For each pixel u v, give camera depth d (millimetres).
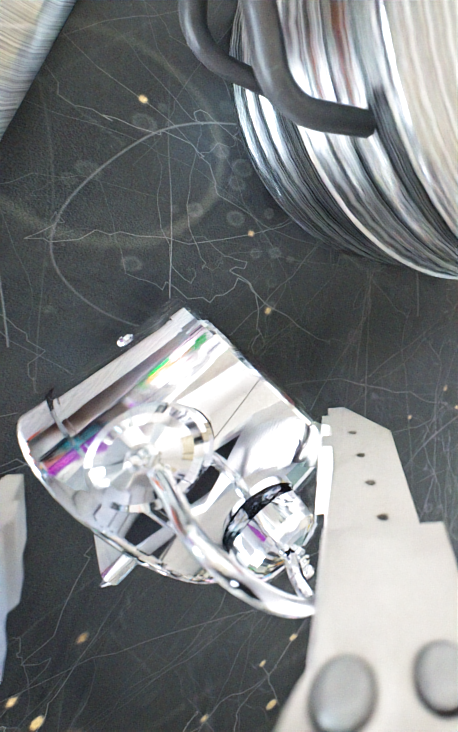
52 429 83
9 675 128
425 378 222
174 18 132
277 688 188
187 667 161
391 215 104
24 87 113
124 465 68
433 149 74
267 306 163
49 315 122
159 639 154
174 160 137
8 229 115
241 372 92
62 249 122
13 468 122
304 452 102
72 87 119
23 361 120
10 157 113
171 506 66
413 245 111
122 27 124
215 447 88
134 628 148
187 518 64
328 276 178
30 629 130
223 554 62
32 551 127
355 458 89
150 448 73
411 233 107
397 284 202
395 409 211
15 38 109
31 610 129
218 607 166
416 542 57
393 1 65
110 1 122
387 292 199
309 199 126
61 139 119
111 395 87
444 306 224
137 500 73
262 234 158
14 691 130
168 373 90
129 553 79
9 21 108
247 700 180
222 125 144
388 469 87
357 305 189
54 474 78
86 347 128
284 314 168
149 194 134
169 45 132
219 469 88
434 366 225
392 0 65
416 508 230
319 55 88
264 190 156
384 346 202
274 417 95
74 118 120
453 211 81
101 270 128
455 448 244
